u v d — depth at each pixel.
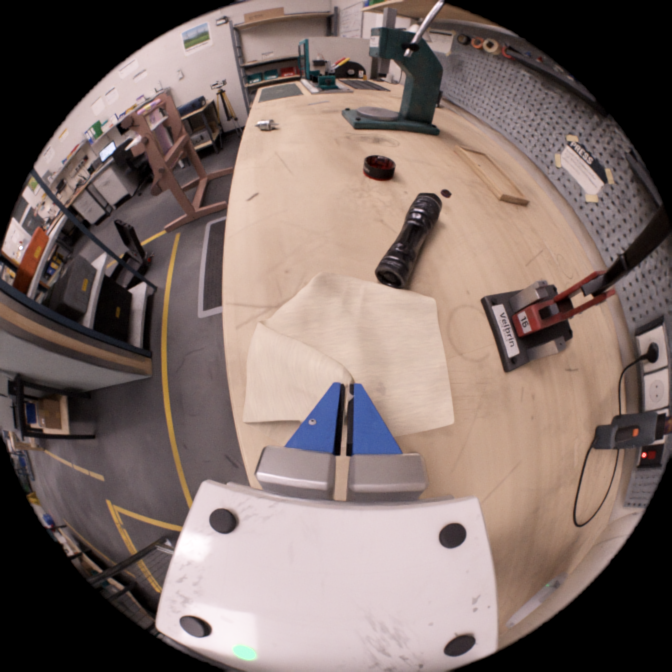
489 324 0.210
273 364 0.153
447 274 0.227
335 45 0.408
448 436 0.181
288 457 0.052
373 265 0.227
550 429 0.177
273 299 0.214
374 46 0.135
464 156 0.305
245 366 0.196
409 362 0.198
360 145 0.306
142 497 0.801
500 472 0.167
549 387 0.192
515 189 0.286
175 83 0.686
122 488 0.788
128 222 1.461
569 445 0.167
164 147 0.867
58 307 0.408
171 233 1.357
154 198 1.541
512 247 0.248
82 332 0.521
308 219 0.244
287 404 0.150
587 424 0.173
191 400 1.024
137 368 0.918
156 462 0.899
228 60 0.724
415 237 0.203
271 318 0.202
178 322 1.146
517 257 0.243
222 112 1.504
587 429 0.171
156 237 1.354
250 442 0.177
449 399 0.189
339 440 0.068
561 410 0.183
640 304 0.124
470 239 0.245
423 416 0.185
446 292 0.221
